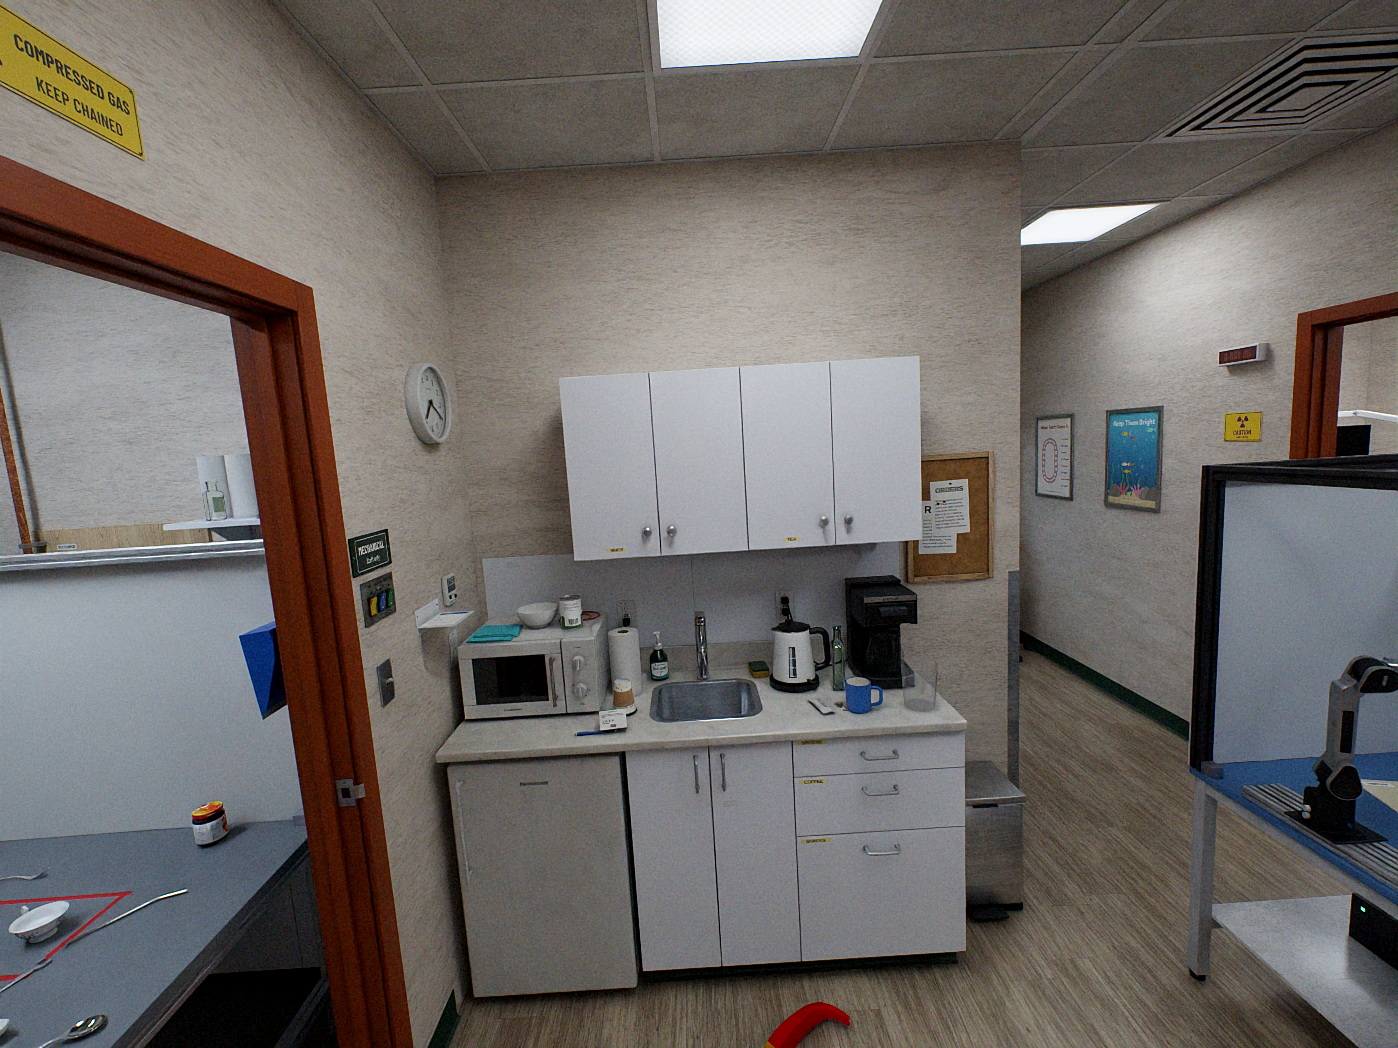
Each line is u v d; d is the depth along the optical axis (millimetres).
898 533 2095
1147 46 1712
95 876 1678
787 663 2175
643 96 1807
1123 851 2556
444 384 2100
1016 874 2257
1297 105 2047
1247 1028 1789
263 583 1803
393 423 1807
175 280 1073
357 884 1524
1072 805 2885
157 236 1001
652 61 1628
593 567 2407
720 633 2445
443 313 2242
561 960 1985
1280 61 1827
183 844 1800
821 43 1602
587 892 1956
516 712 2077
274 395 1363
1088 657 4244
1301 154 2506
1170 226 3316
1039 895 2345
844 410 2042
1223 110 2101
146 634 1811
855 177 2245
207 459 2217
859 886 1962
